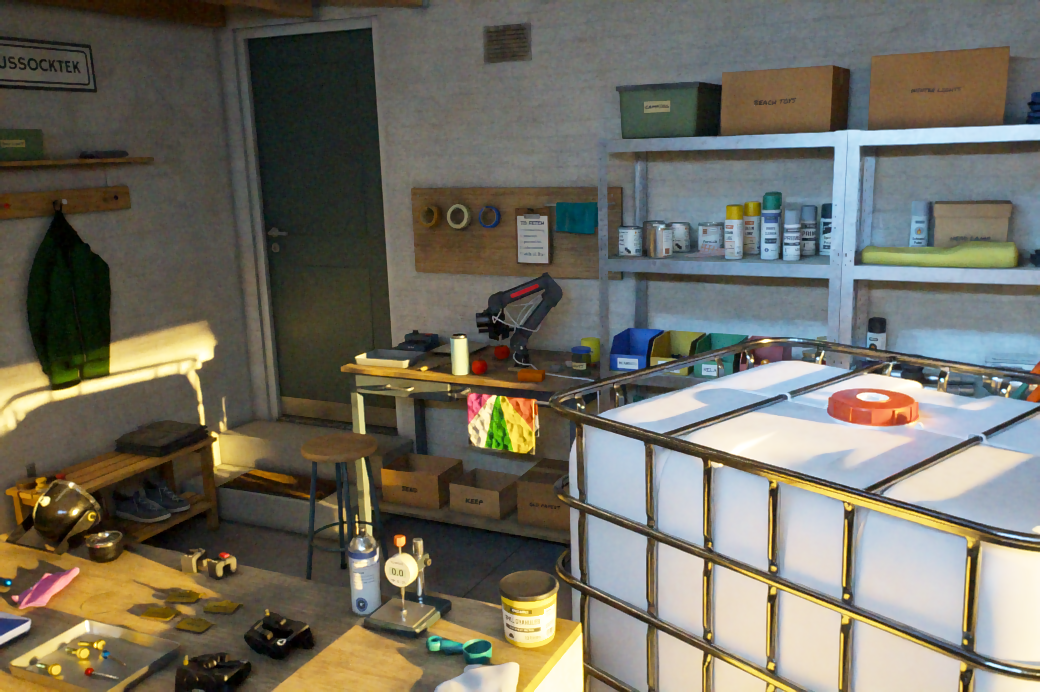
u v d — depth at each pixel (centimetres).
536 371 382.0
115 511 446.9
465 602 200.2
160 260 460.4
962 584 160.2
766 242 347.9
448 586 395.1
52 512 247.3
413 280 461.8
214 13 472.1
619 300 416.3
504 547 431.0
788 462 197.4
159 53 452.3
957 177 348.3
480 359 395.8
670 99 345.1
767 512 190.9
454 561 418.3
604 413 234.9
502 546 432.1
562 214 409.7
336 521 441.0
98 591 224.7
